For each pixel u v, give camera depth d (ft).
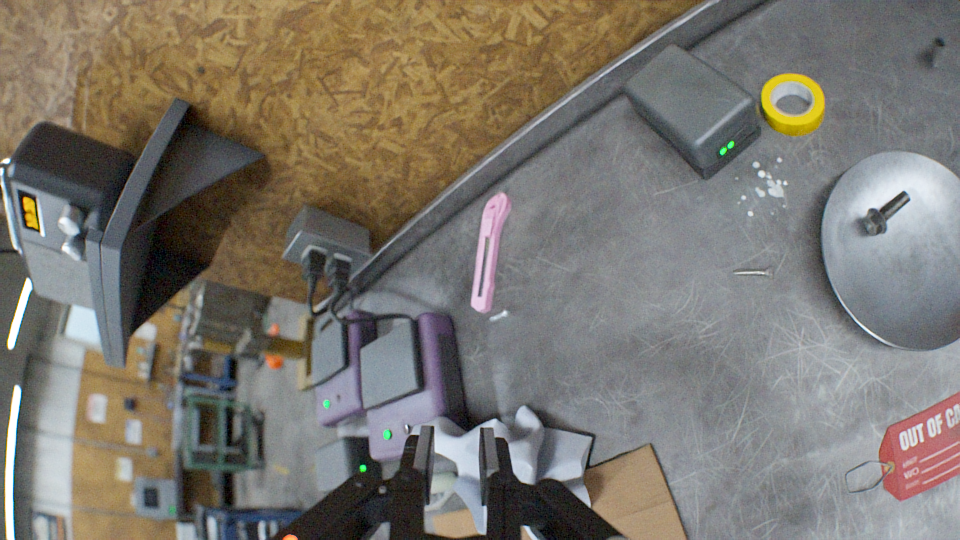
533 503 0.434
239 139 1.187
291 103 1.131
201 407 10.759
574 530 0.374
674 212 1.063
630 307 1.094
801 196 0.800
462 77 1.207
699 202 1.013
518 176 1.562
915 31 0.510
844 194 0.653
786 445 0.697
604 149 1.295
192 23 0.752
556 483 0.452
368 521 0.419
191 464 8.623
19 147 0.506
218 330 6.761
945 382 0.437
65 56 0.586
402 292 1.922
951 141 0.465
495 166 1.555
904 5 0.521
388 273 2.065
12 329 7.103
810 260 0.759
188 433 9.015
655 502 0.862
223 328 6.758
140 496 9.610
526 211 1.481
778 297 0.804
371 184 1.576
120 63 0.732
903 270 0.547
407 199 1.709
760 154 0.901
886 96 0.618
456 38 1.068
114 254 0.672
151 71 0.816
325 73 1.070
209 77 0.932
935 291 0.476
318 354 2.001
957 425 0.382
